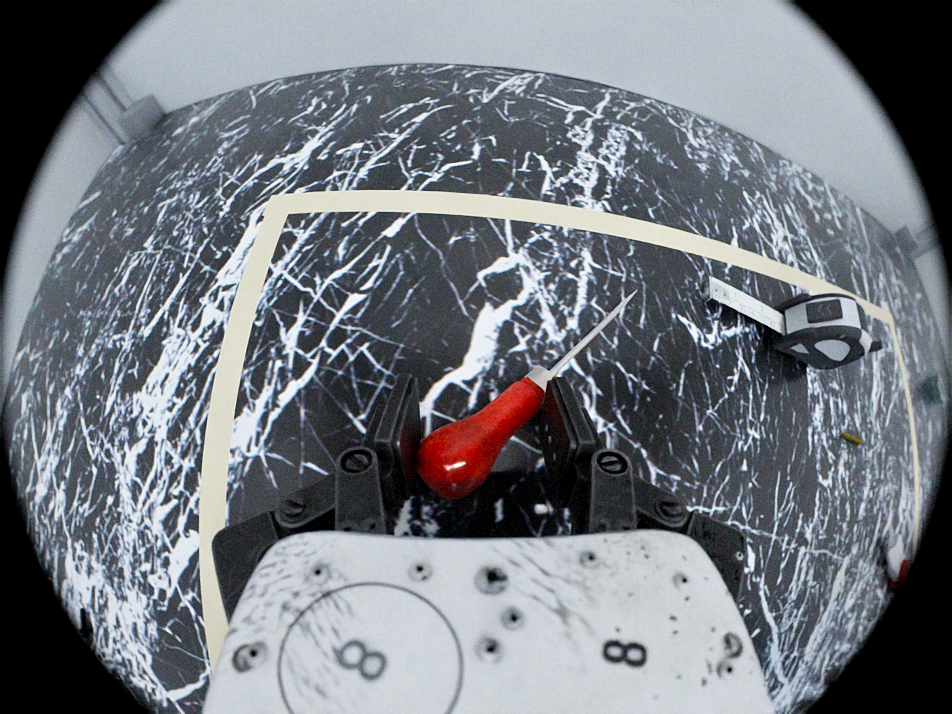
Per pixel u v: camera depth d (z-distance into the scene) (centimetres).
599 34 19.0
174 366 14.0
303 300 15.5
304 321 15.2
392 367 14.8
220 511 12.1
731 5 12.3
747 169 22.5
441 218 17.4
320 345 14.9
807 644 10.5
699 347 16.1
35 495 9.8
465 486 11.2
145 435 12.7
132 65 14.2
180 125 20.8
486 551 5.6
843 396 16.1
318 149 19.0
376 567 5.1
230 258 16.1
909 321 20.5
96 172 18.9
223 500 12.3
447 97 21.4
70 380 12.9
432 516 13.0
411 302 15.8
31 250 13.0
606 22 17.7
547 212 18.0
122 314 14.6
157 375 13.7
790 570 12.4
